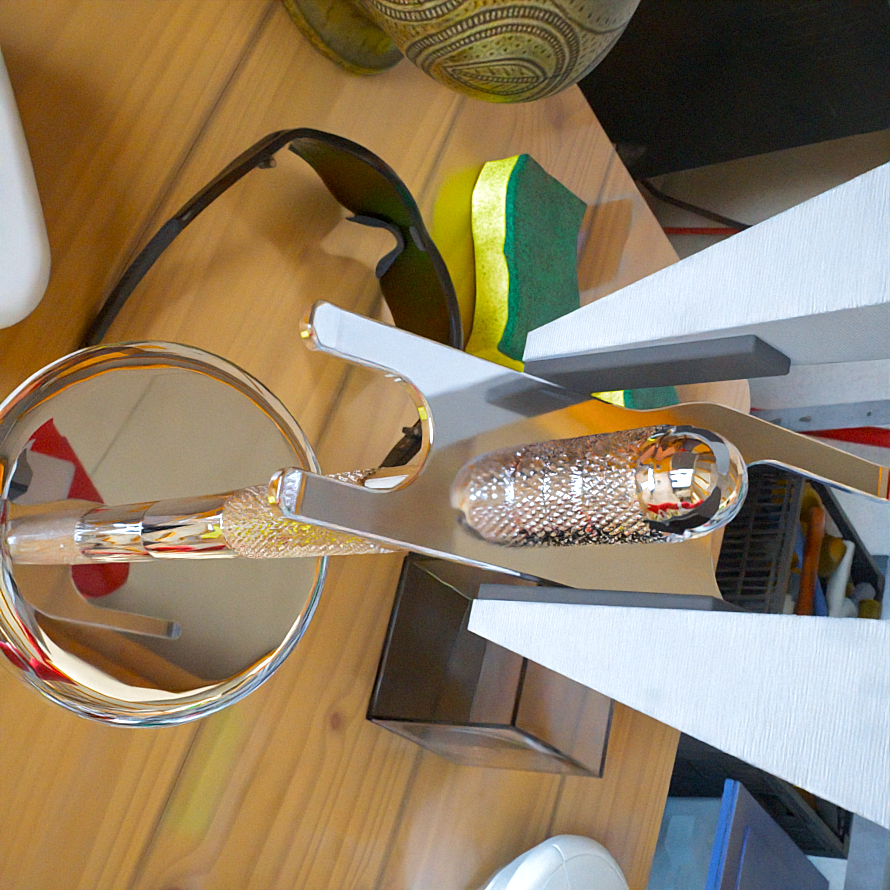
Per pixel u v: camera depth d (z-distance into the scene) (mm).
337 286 559
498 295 636
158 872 456
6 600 218
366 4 505
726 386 895
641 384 146
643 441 130
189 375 241
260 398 250
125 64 470
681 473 125
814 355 132
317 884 523
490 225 639
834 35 1722
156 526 227
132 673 230
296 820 515
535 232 648
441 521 132
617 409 148
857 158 2358
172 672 234
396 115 603
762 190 2440
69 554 225
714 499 125
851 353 129
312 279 546
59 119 444
